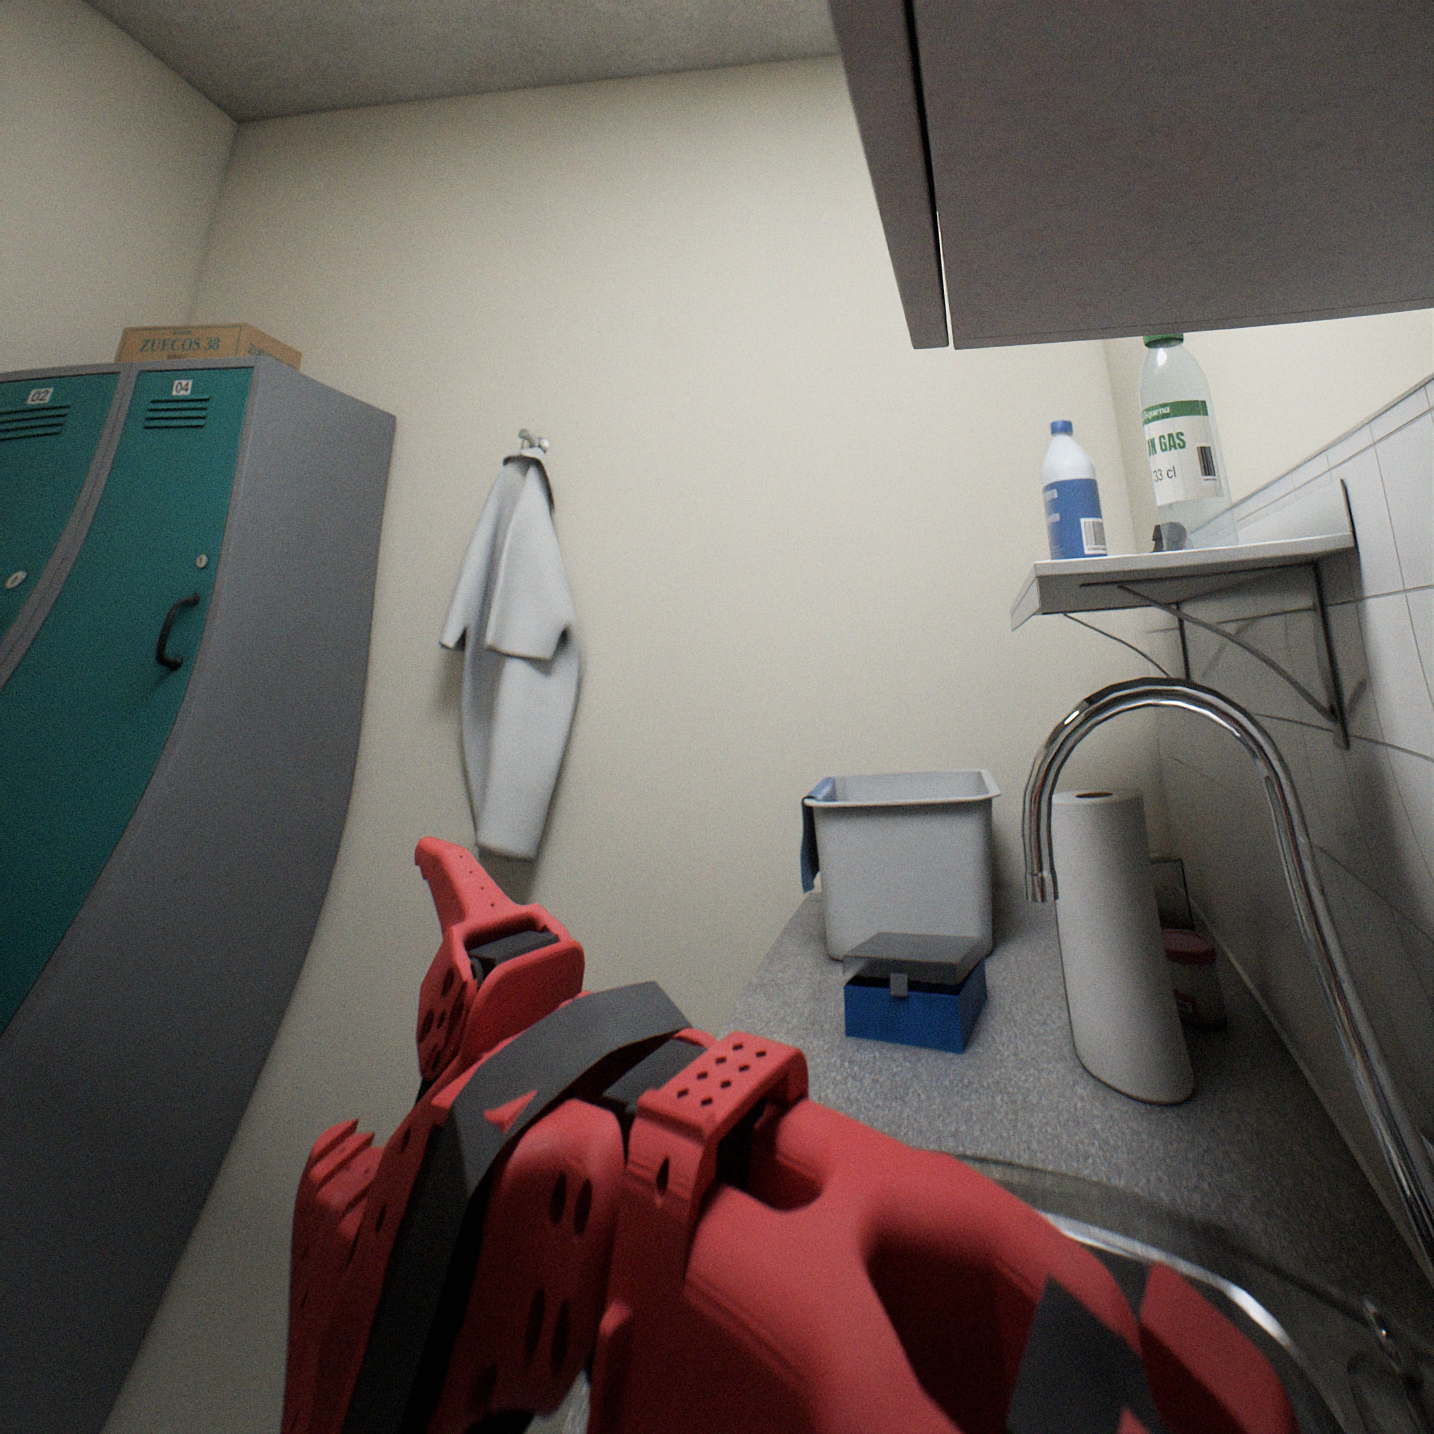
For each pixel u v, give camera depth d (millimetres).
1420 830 602
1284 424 856
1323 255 367
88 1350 1444
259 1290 1498
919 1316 253
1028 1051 941
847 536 1813
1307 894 636
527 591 1754
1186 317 428
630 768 1670
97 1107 1358
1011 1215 255
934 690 1670
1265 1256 781
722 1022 1476
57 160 1904
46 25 1909
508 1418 292
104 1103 1364
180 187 2256
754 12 2161
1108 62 240
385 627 1841
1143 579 781
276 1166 1531
